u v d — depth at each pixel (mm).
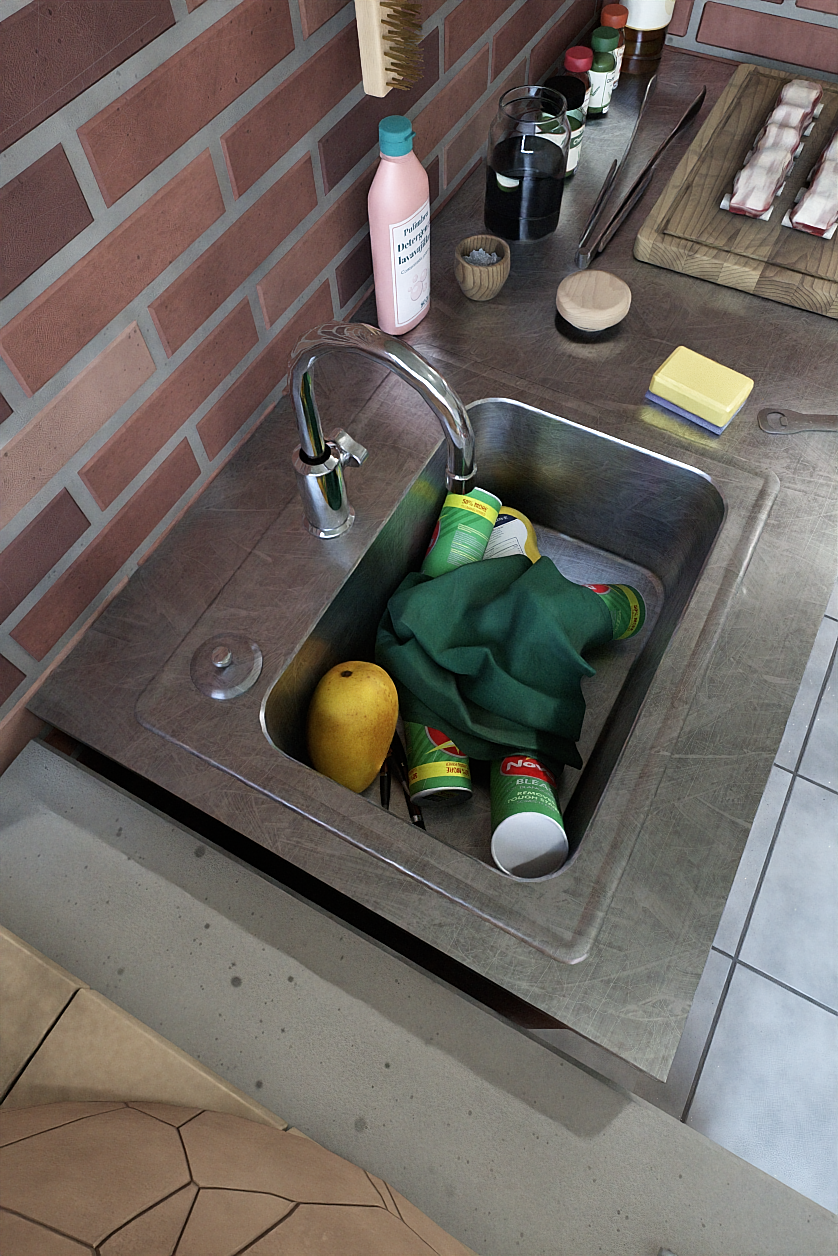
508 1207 544
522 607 778
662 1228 536
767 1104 1291
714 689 687
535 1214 542
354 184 819
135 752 672
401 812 821
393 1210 487
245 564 759
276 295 775
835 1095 1295
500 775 739
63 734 767
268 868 1187
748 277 919
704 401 810
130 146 544
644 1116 568
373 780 813
